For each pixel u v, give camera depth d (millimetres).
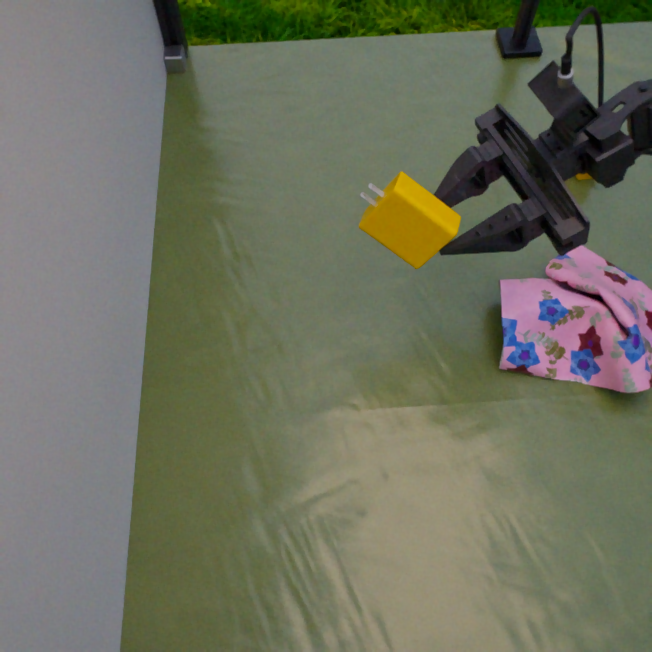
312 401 712
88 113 599
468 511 651
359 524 646
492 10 2184
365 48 1002
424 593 614
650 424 694
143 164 796
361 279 791
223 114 934
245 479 670
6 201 422
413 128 916
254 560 630
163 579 623
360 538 639
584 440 686
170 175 878
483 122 596
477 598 611
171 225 835
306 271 798
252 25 2148
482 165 580
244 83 966
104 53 662
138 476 673
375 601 611
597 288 703
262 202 853
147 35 863
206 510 655
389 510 653
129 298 697
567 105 476
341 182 868
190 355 742
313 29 2107
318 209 846
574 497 657
